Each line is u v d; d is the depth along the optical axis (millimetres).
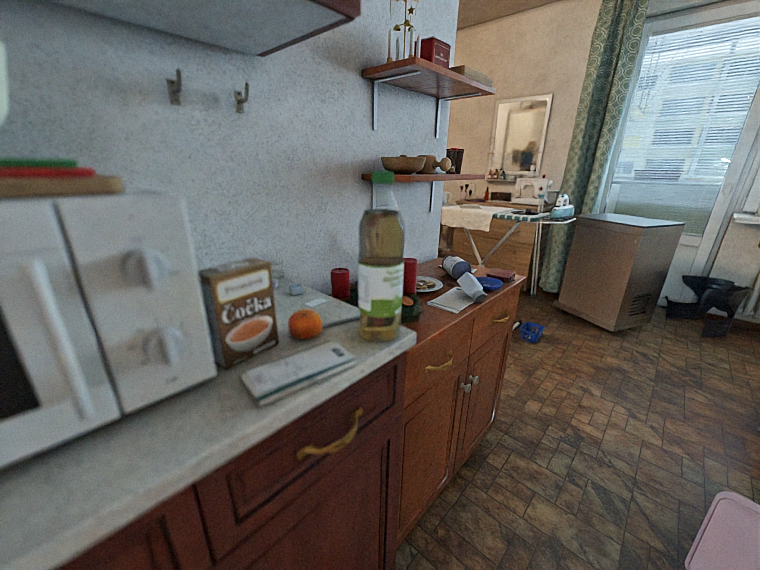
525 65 3220
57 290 311
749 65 2355
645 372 2034
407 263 874
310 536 567
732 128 2487
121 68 578
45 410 326
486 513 1191
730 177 2537
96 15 540
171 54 624
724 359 2187
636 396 1817
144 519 336
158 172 656
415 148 1224
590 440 1518
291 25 559
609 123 2584
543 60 3109
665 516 1189
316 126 893
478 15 3218
